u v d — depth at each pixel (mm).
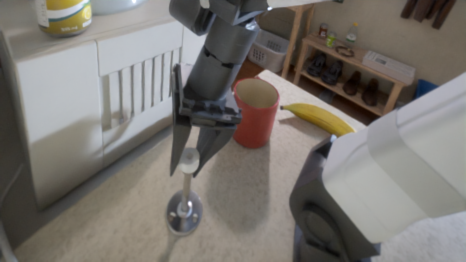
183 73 313
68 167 350
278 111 508
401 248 313
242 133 408
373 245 199
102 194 325
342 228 212
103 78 361
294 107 489
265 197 344
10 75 350
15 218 344
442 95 175
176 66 329
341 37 1999
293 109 488
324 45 1851
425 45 1624
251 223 313
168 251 280
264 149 417
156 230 296
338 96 1965
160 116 466
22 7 402
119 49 353
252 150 412
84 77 325
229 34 265
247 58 2374
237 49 270
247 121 396
